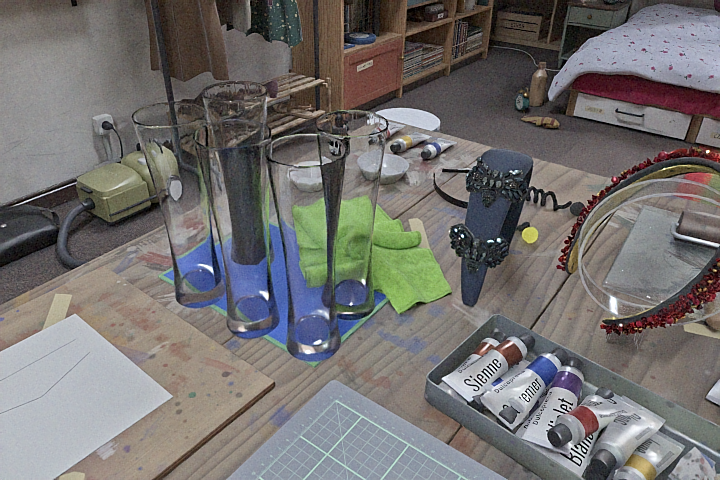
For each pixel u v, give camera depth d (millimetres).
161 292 657
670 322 499
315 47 2927
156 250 731
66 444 466
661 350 586
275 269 694
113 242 2115
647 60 2936
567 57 4193
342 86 3065
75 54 2208
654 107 3045
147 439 473
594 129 3181
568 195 879
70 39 2174
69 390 515
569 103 3329
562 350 525
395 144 991
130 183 2165
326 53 3022
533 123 3248
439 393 501
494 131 3132
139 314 609
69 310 613
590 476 439
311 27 3008
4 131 2091
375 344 587
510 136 3073
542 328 613
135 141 2557
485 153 617
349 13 3286
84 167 2398
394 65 3425
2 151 2109
